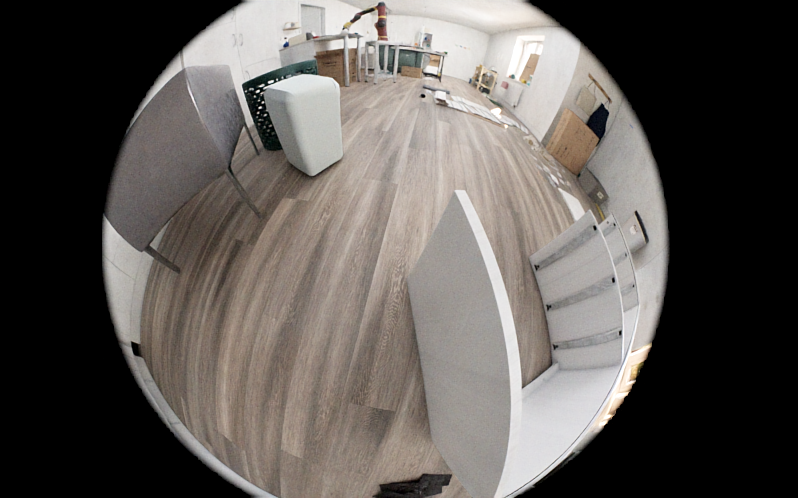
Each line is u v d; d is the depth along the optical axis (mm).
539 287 545
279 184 733
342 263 566
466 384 179
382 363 429
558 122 1014
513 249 628
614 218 326
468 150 966
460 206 194
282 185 729
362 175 768
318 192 709
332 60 1356
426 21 1999
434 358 316
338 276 545
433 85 2158
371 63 2504
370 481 180
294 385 368
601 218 942
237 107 462
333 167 792
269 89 395
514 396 91
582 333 278
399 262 579
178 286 432
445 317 262
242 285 497
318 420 318
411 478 190
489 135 1173
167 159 162
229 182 756
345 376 403
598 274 252
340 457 244
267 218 636
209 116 218
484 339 154
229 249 558
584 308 296
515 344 118
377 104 1298
